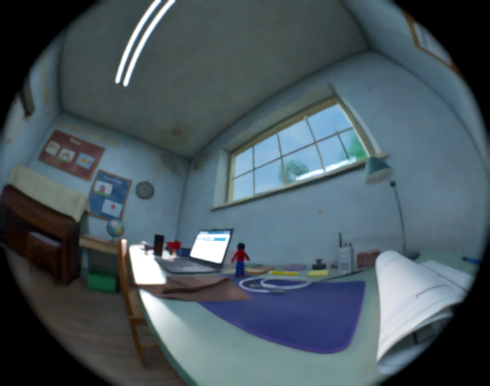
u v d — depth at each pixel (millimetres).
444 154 214
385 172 354
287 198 958
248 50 925
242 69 1150
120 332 334
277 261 843
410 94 352
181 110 1663
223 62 1060
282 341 91
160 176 2291
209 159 2131
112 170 1675
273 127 1561
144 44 642
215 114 1779
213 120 1883
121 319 502
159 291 224
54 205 651
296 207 886
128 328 433
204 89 1386
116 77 901
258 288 336
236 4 397
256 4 394
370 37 357
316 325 114
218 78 1254
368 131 653
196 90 1388
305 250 742
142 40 552
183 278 372
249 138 1787
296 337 95
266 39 789
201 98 1510
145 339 396
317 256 677
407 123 415
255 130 1647
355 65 707
